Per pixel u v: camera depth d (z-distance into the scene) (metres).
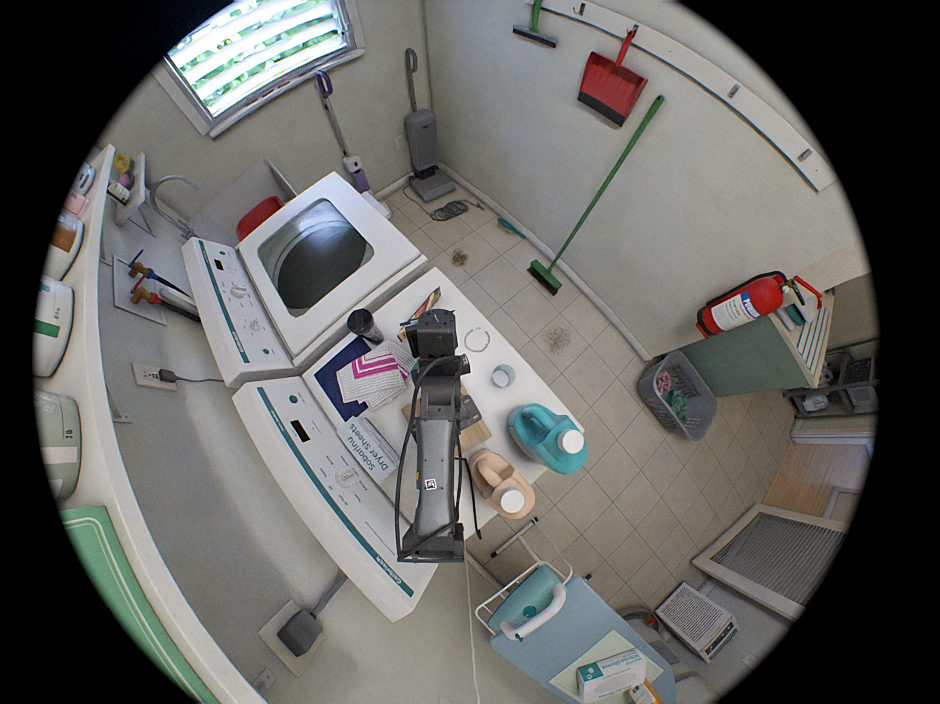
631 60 0.527
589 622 0.592
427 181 1.904
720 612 0.894
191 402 0.503
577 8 0.474
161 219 0.738
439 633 0.632
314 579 0.475
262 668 0.225
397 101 1.288
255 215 1.170
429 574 0.552
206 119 0.696
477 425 0.684
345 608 0.472
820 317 0.787
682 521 1.412
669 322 1.272
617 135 0.806
